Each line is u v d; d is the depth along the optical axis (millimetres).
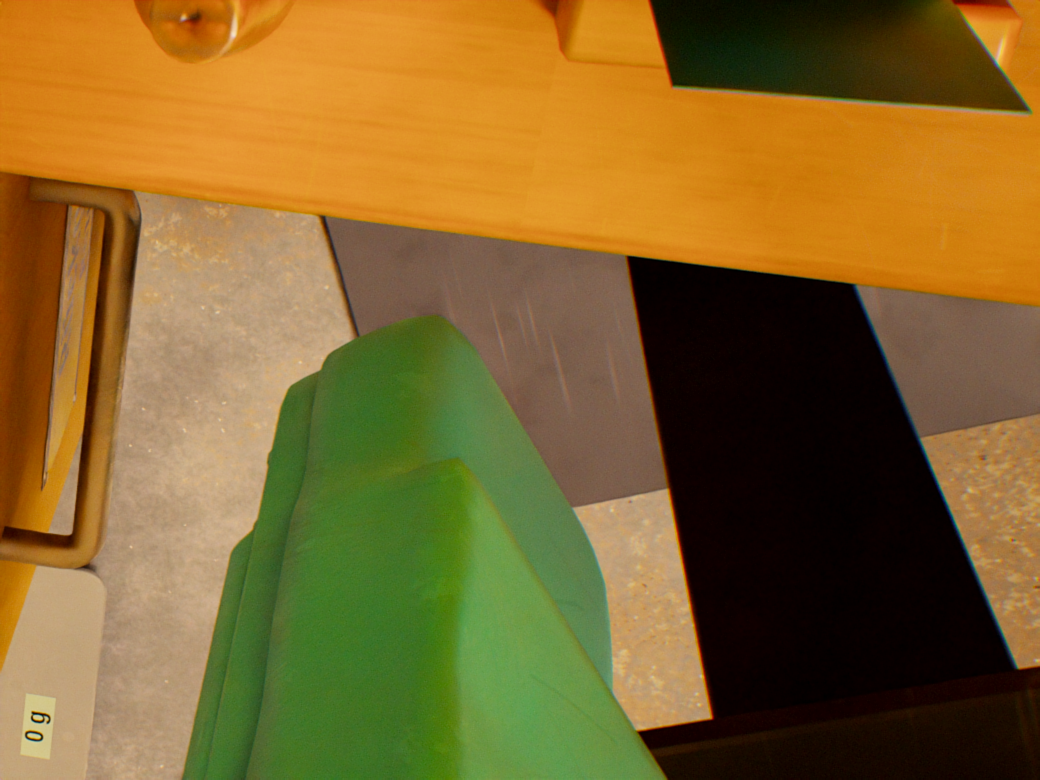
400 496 118
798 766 541
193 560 1616
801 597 825
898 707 531
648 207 453
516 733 108
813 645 795
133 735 1704
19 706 1679
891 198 444
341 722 103
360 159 458
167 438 1569
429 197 460
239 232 1482
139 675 1675
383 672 105
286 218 1471
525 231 460
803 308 1037
